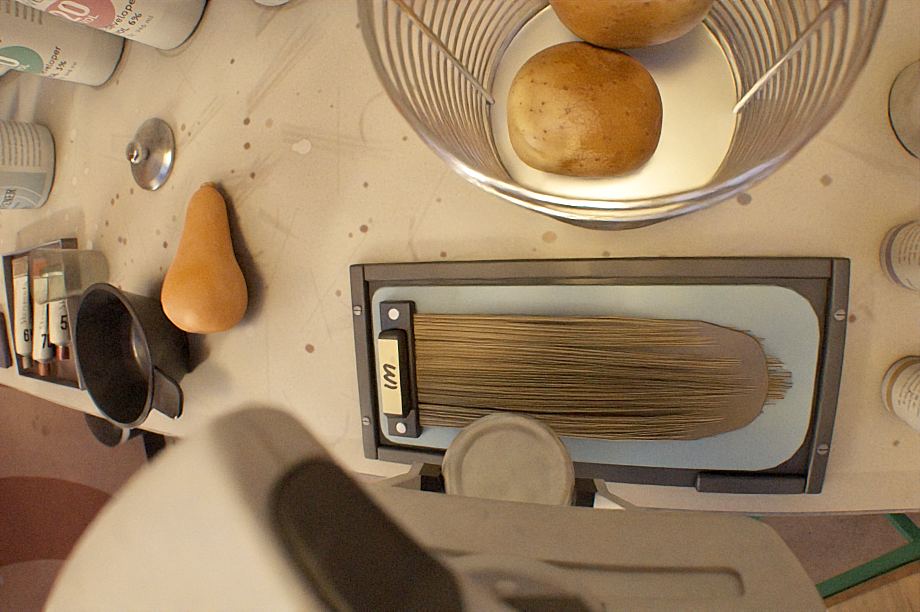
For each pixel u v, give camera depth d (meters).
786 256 0.239
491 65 0.277
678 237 0.258
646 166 0.257
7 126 0.388
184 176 0.372
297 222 0.339
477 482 0.201
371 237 0.321
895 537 0.953
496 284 0.293
